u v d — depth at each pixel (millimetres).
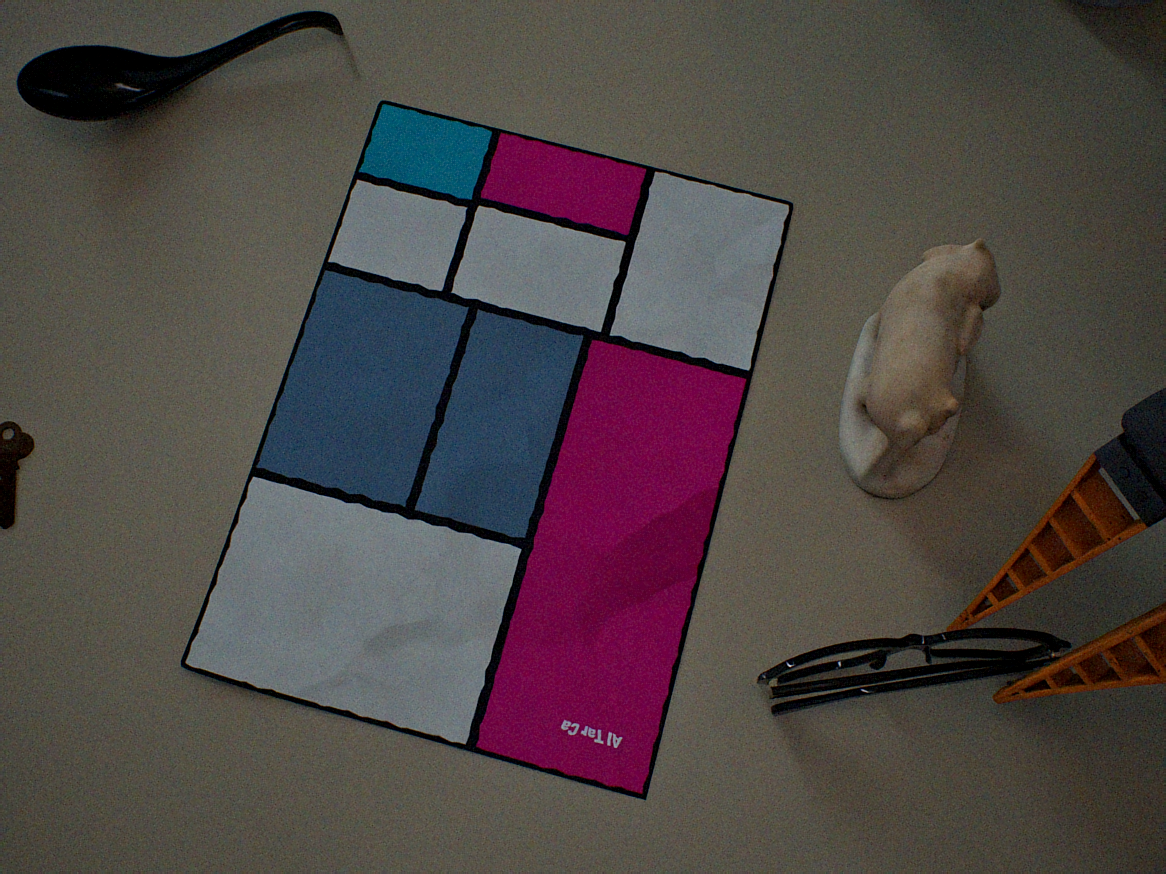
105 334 670
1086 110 713
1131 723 629
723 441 661
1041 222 695
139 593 637
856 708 629
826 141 705
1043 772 623
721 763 621
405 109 705
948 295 580
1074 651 574
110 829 609
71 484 650
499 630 635
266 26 693
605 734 623
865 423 651
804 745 624
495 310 676
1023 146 706
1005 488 658
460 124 703
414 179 694
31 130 699
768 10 725
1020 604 643
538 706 626
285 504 649
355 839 609
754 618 639
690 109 708
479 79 711
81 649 629
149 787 614
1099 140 708
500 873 607
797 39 721
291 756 618
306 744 620
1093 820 617
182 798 613
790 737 625
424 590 639
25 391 662
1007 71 718
